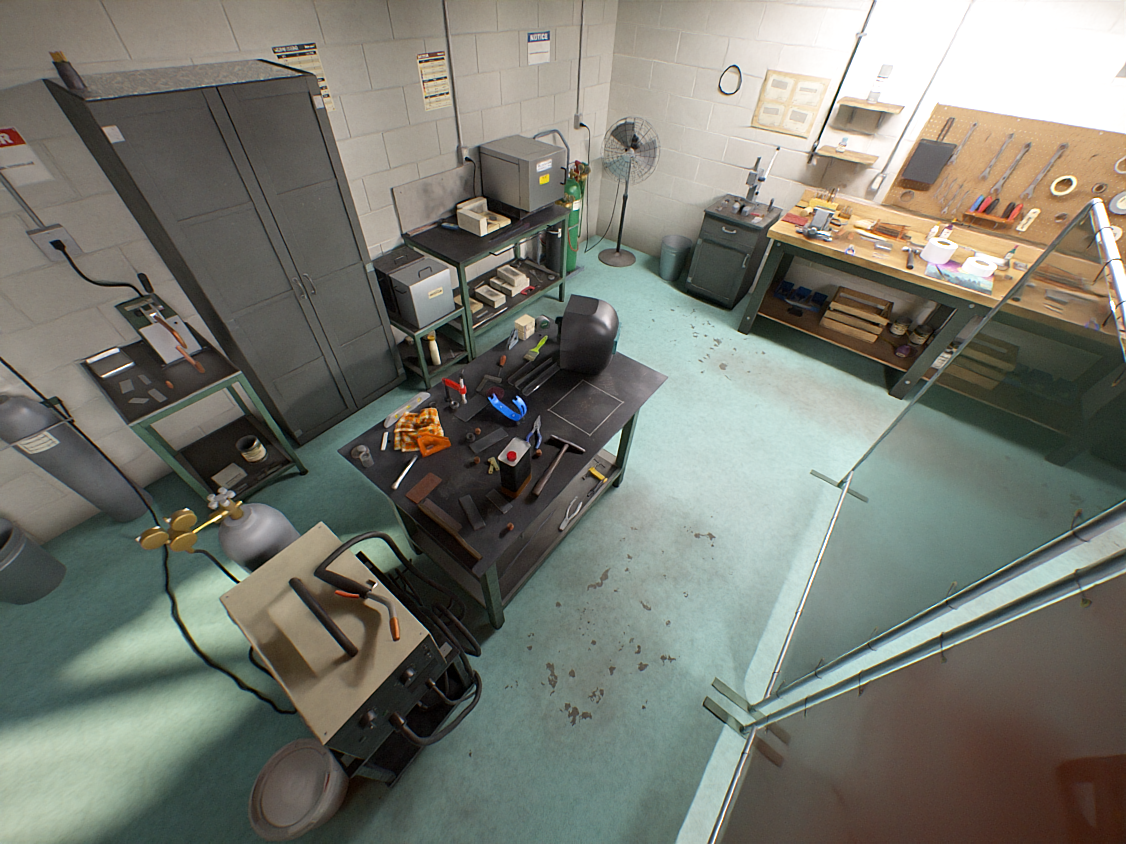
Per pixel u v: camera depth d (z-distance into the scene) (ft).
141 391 6.125
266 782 4.736
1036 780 1.834
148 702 5.773
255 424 8.641
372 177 8.632
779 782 3.998
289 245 6.644
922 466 5.045
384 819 5.092
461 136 9.695
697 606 6.943
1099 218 4.235
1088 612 2.042
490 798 5.258
